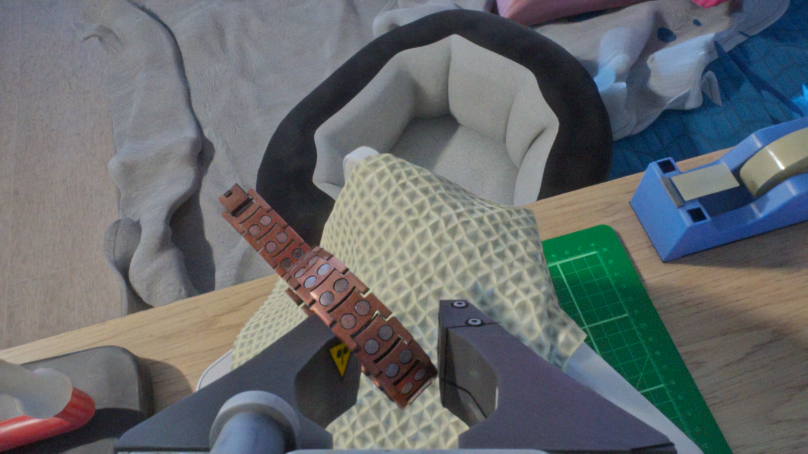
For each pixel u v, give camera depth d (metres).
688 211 0.394
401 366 0.167
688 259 0.436
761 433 0.376
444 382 0.176
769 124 1.001
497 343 0.161
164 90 1.092
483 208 0.290
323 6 1.177
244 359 0.367
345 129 0.846
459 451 0.097
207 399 0.134
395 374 0.167
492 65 0.859
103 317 1.375
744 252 0.436
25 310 1.395
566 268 0.434
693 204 0.397
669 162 0.414
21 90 1.737
